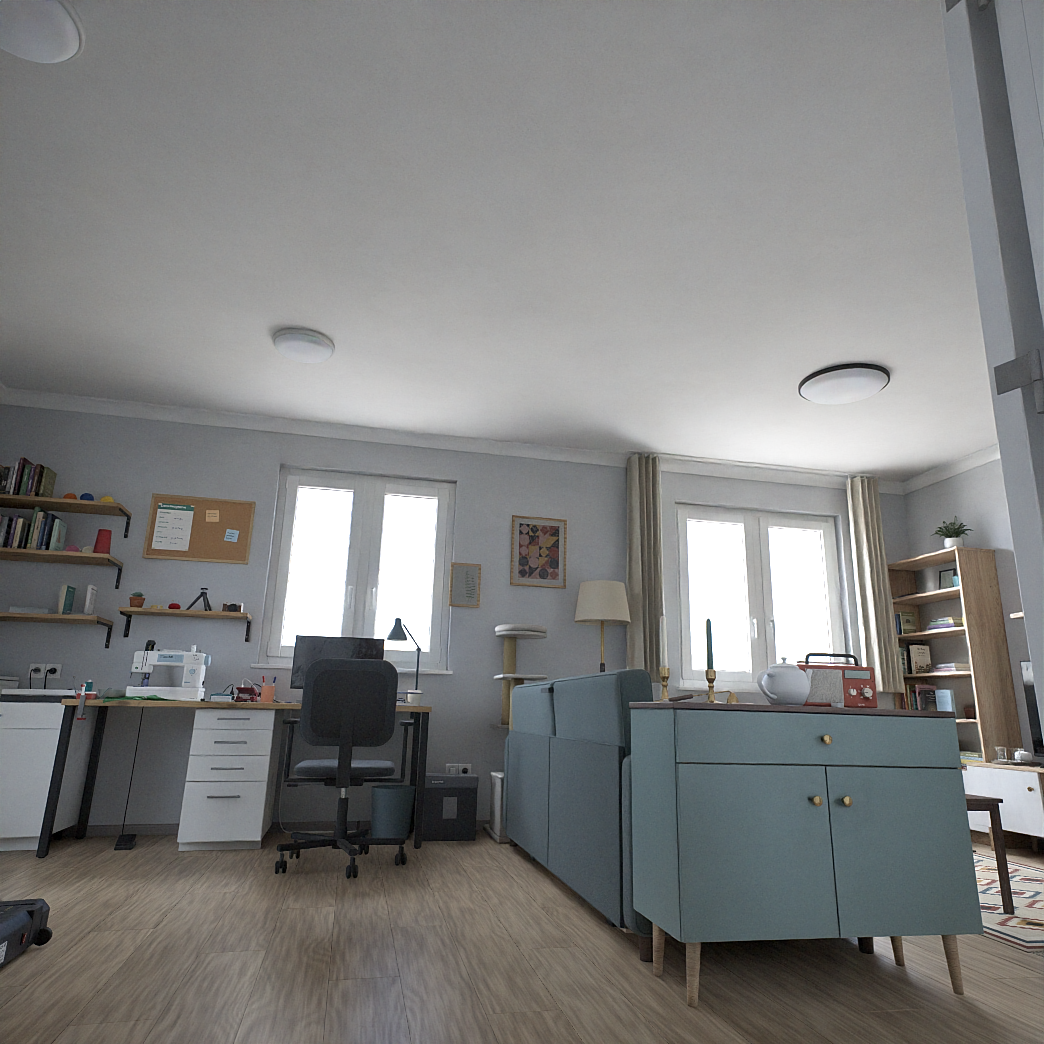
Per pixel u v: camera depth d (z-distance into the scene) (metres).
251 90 2.349
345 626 4.858
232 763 3.905
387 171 2.675
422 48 2.183
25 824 3.766
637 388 4.382
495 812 4.369
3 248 3.209
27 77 2.337
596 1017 1.845
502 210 2.863
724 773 2.037
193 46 2.204
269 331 3.832
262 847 3.948
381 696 3.473
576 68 2.235
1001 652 4.952
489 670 4.939
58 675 4.361
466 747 4.786
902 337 3.740
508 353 3.994
